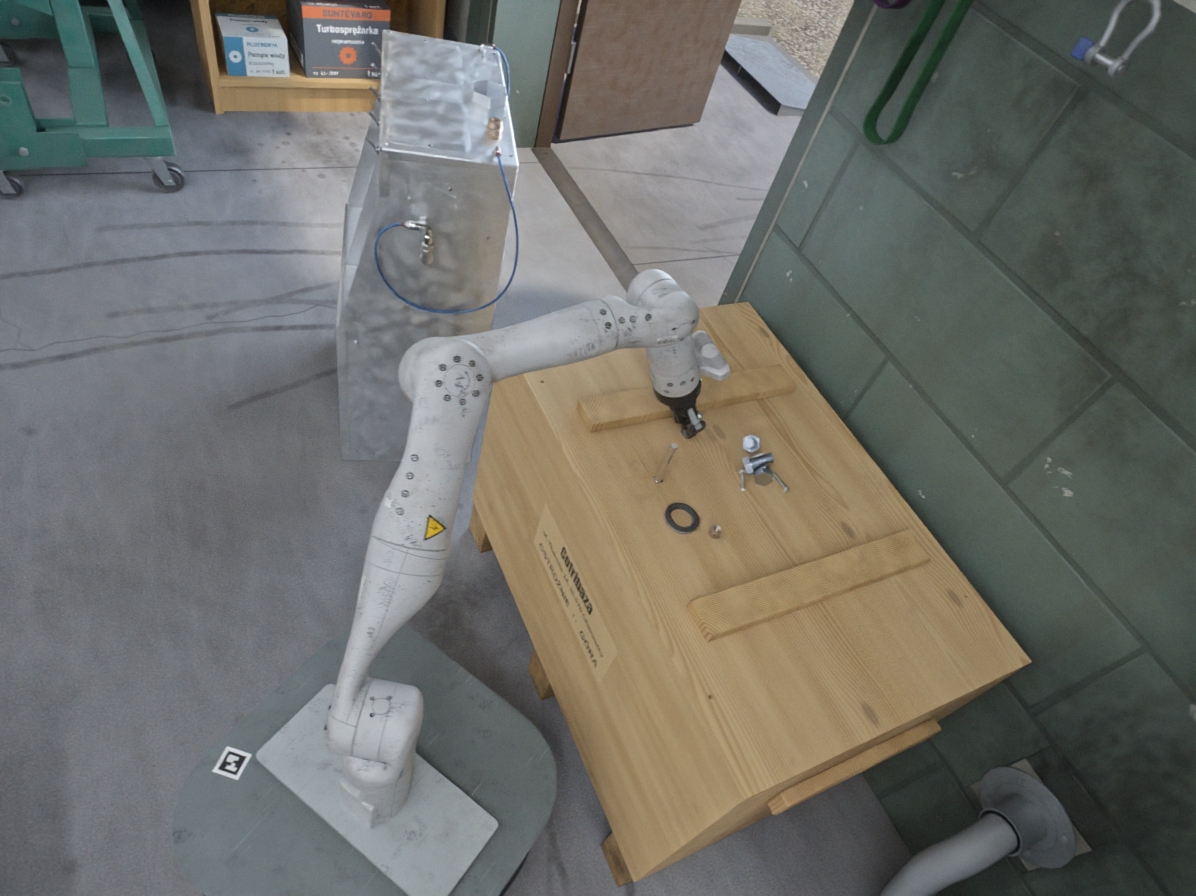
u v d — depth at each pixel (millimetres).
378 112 1646
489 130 1338
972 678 1126
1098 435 1064
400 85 1393
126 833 1280
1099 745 1154
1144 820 1115
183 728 1401
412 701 890
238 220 2321
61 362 1846
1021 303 1126
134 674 1440
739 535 1195
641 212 2881
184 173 2403
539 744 1233
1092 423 1068
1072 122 1014
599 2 2679
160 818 1305
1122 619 1087
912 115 1225
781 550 1195
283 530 1701
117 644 1467
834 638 1114
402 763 895
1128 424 1026
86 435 1736
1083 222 1026
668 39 2978
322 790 1108
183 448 1774
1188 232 922
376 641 870
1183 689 1033
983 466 1238
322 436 1887
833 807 1592
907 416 1353
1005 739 1305
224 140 2560
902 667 1109
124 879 1240
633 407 1289
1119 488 1053
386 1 2914
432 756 1183
